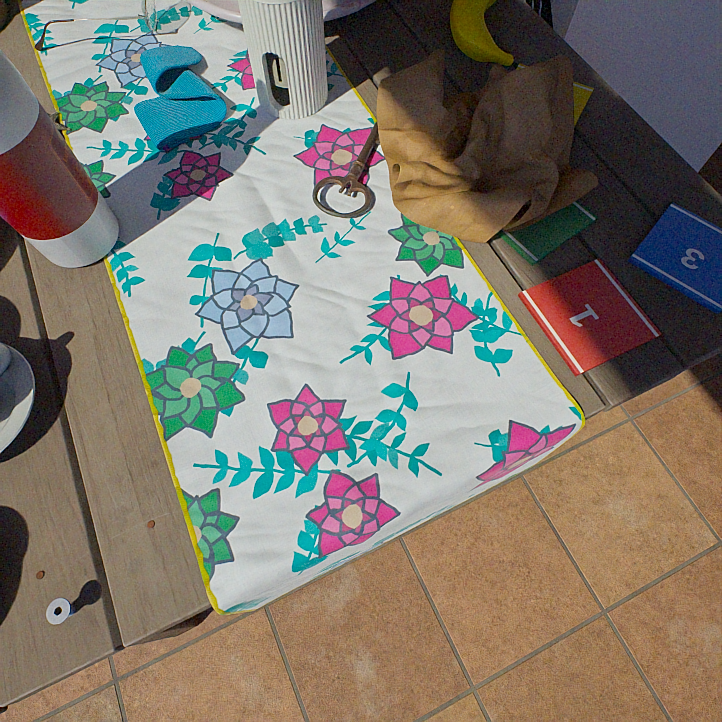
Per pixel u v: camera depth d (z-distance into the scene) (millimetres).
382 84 479
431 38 620
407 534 1081
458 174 488
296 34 476
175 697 956
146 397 421
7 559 369
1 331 448
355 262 478
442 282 468
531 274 474
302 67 507
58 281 470
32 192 385
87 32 621
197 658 983
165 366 432
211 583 359
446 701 955
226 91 577
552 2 1226
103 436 407
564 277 466
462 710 948
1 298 462
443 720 941
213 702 953
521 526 1087
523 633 1002
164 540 374
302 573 391
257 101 570
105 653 344
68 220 422
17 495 388
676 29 1069
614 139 548
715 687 964
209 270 474
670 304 460
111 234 471
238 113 562
